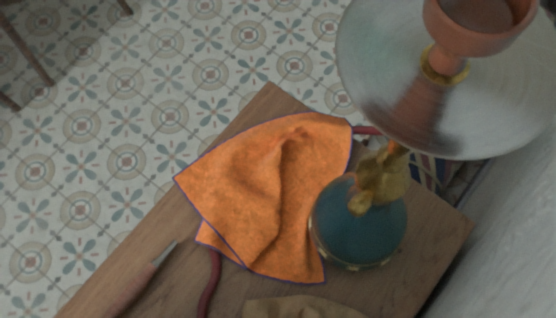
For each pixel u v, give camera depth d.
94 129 1.692
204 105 1.723
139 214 1.588
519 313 0.496
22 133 1.687
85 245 1.554
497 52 0.348
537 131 0.381
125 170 1.640
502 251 0.717
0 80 1.758
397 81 0.414
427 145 0.380
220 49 1.802
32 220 1.582
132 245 0.926
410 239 0.930
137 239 0.930
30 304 1.492
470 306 0.676
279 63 1.782
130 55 1.794
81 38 1.819
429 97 0.409
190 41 1.814
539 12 0.420
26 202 1.602
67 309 0.886
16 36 1.558
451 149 0.380
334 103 1.726
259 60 1.786
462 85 0.413
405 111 0.404
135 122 1.701
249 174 0.970
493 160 1.523
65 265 1.532
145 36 1.822
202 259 0.917
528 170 0.940
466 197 1.482
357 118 1.706
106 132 1.688
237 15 1.854
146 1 1.876
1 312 1.484
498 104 0.406
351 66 0.407
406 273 0.908
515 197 0.884
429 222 0.941
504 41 0.333
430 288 0.899
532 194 0.782
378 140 1.677
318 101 1.728
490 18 0.366
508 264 0.645
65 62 1.784
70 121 1.702
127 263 0.915
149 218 0.944
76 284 1.512
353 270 0.854
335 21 1.845
